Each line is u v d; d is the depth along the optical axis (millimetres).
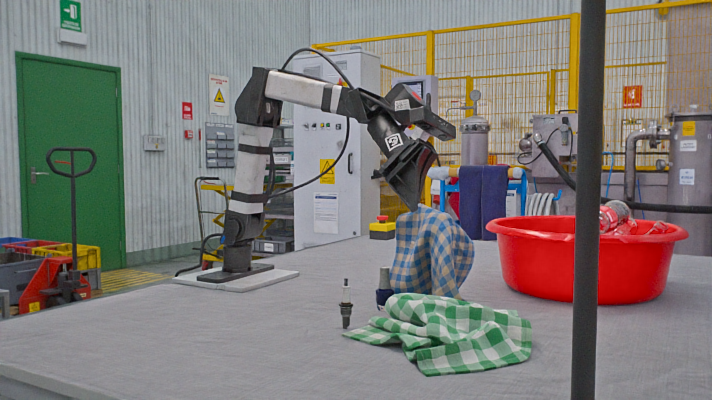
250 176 1287
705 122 3080
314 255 1688
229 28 7470
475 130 3579
